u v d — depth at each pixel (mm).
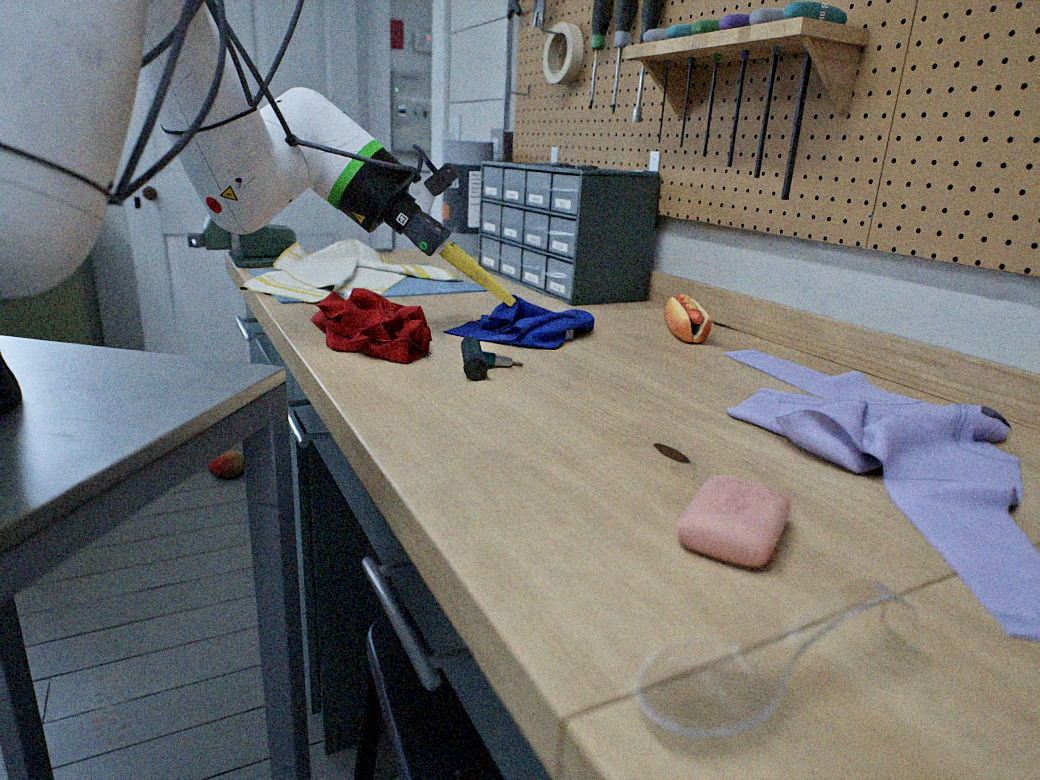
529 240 1318
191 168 774
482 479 561
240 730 1456
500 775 616
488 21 1776
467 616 429
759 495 498
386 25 2836
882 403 786
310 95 882
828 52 836
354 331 865
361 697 1401
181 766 1366
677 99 1129
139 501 544
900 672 371
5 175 400
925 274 842
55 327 2276
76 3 415
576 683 351
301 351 872
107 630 1724
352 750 1422
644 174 1192
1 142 396
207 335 2870
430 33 3030
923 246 816
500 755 500
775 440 671
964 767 313
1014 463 642
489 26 1773
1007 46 716
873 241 871
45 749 1009
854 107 875
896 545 495
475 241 1692
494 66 1772
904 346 854
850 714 340
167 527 2186
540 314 1012
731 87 1050
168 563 2005
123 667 1609
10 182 402
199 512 2282
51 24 406
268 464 744
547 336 954
